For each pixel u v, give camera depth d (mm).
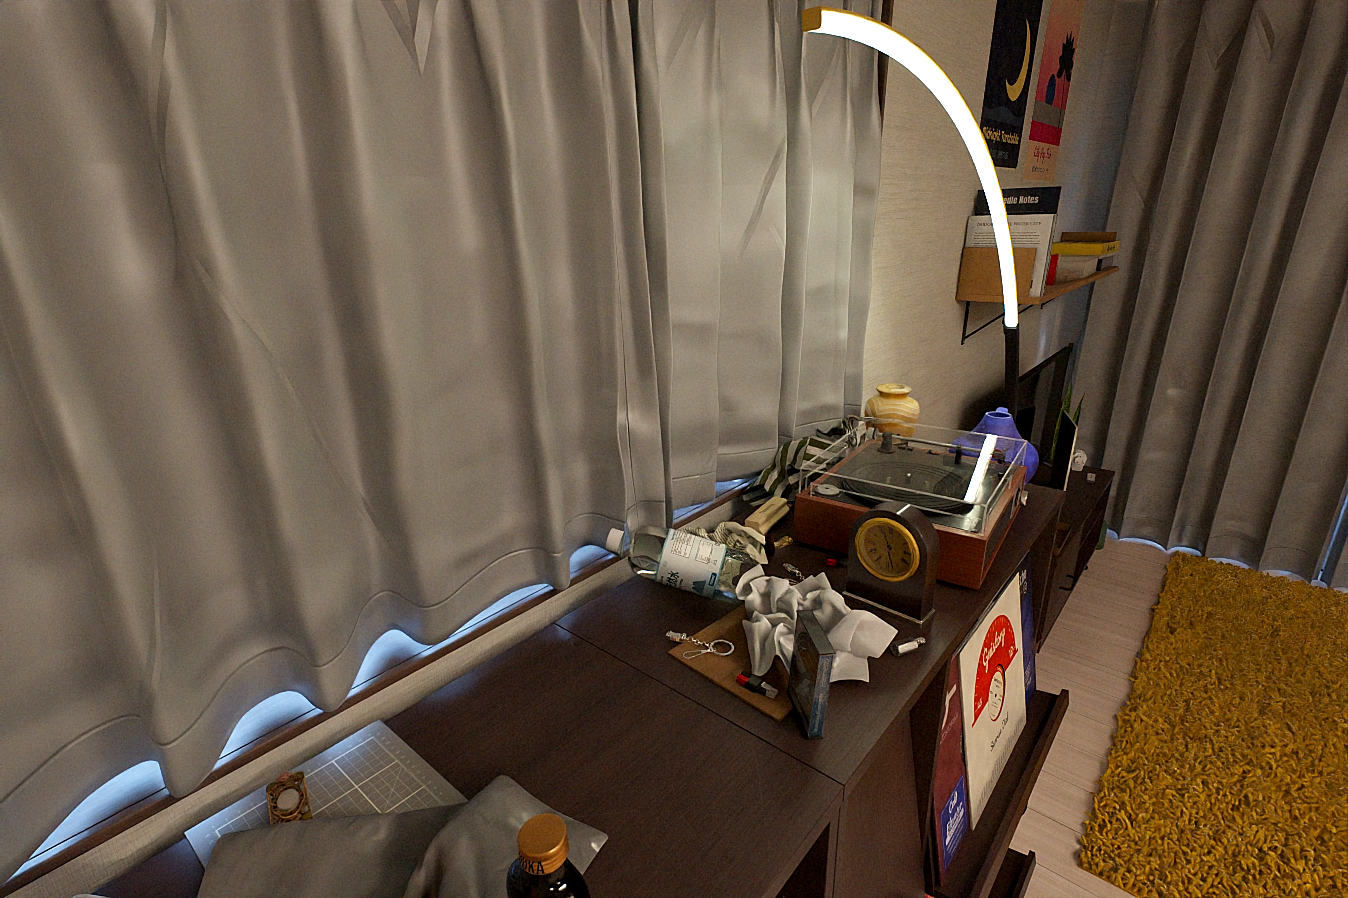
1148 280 2700
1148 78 2550
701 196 1026
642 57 865
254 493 632
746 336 1202
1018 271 1872
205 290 558
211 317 568
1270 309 2497
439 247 749
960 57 1664
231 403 605
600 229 866
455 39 716
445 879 485
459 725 718
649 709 735
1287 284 2431
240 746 678
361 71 620
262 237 609
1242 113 2423
